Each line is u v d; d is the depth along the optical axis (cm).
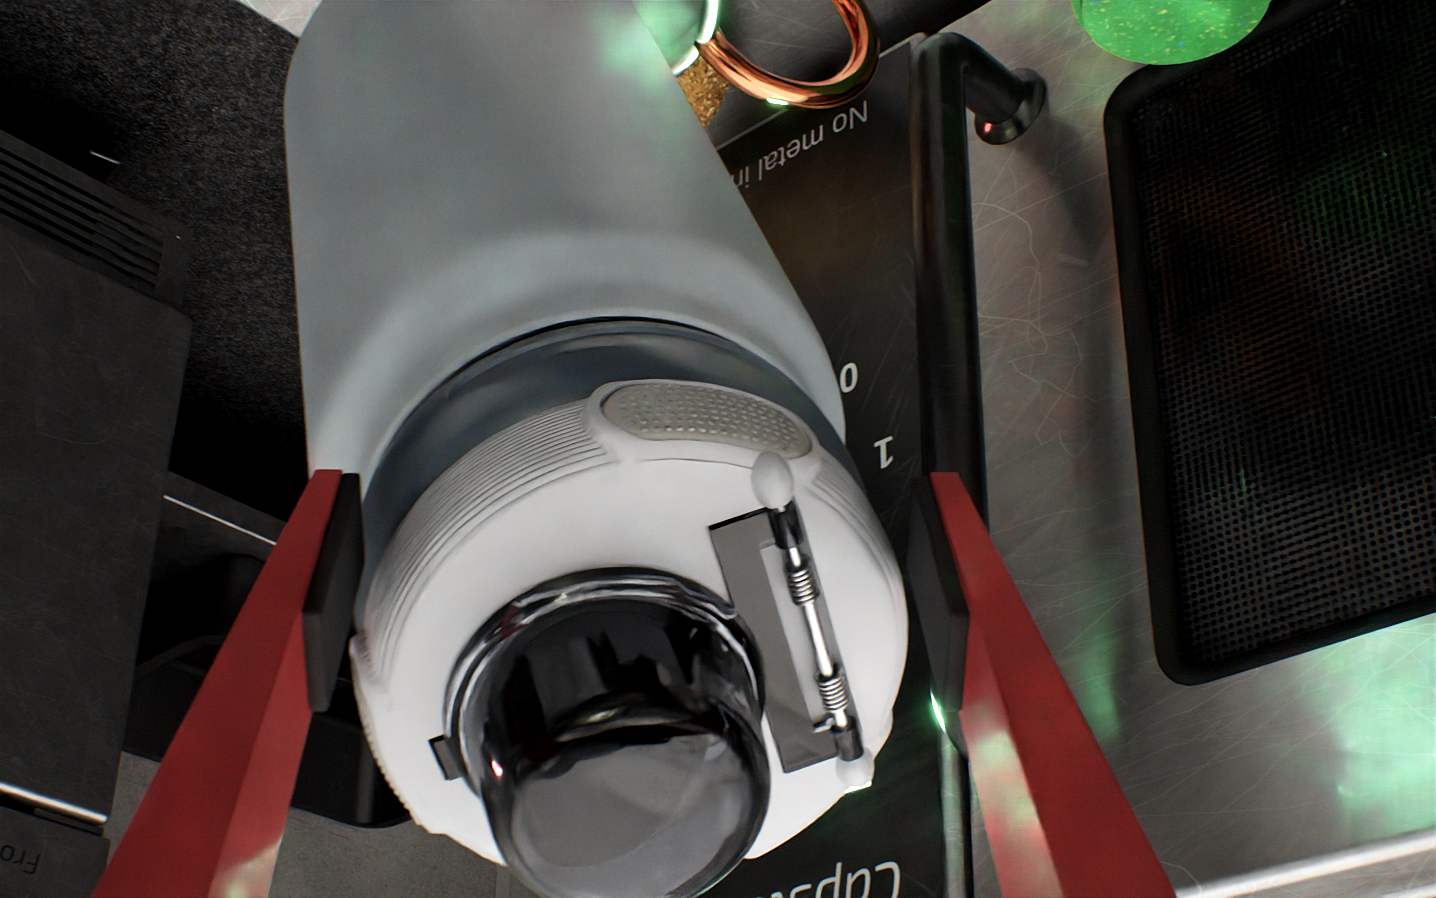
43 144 217.4
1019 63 60.8
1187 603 51.6
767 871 55.5
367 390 26.1
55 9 199.2
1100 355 54.2
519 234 26.1
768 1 66.2
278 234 230.8
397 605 22.8
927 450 51.1
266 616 20.2
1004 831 18.8
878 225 62.4
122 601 180.7
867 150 64.1
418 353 25.7
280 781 19.3
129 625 180.4
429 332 25.8
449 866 299.3
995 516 54.7
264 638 19.8
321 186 31.7
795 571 23.2
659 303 25.5
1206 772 47.2
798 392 25.3
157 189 223.9
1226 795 46.6
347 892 284.2
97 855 170.7
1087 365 54.4
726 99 70.4
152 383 191.1
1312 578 47.9
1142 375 53.0
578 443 22.4
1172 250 56.8
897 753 53.9
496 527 22.4
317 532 21.9
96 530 181.1
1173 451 52.1
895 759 53.8
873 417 59.3
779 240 65.4
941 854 51.6
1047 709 18.8
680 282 26.1
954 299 52.9
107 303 190.3
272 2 66.6
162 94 210.1
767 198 66.7
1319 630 46.6
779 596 23.7
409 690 23.1
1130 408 52.8
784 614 23.8
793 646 24.1
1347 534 47.7
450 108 30.2
